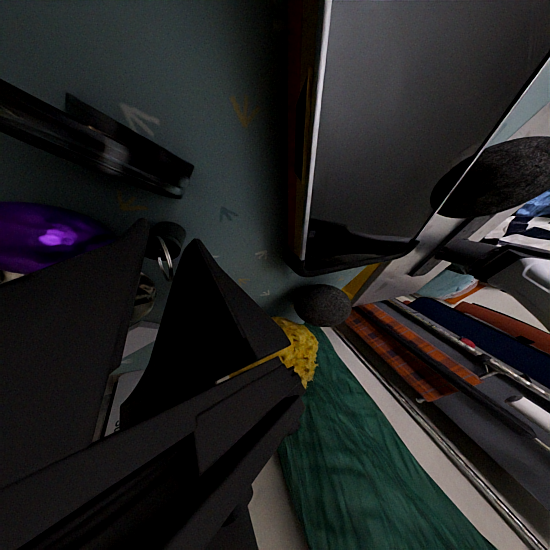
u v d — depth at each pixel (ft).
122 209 0.273
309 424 1.295
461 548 1.025
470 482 1.608
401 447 1.417
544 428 1.235
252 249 0.430
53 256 0.192
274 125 0.262
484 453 1.997
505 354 2.035
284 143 0.285
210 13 0.176
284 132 0.274
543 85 0.378
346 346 2.974
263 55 0.209
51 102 0.181
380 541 0.887
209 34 0.185
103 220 0.275
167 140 0.233
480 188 0.364
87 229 0.214
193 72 0.199
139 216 0.289
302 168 0.246
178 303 0.220
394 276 1.164
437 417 2.241
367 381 2.348
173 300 0.230
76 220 0.209
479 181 0.360
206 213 0.324
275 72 0.222
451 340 1.902
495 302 7.234
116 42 0.170
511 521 1.363
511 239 2.532
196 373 0.168
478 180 0.360
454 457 1.677
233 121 0.243
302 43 0.180
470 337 2.299
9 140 0.189
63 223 0.195
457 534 1.075
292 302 0.725
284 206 0.372
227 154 0.268
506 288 0.687
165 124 0.222
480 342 2.218
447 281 5.091
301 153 0.247
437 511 1.149
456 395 1.819
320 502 0.951
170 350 0.201
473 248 0.916
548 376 1.779
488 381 1.671
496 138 0.445
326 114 0.202
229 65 0.205
